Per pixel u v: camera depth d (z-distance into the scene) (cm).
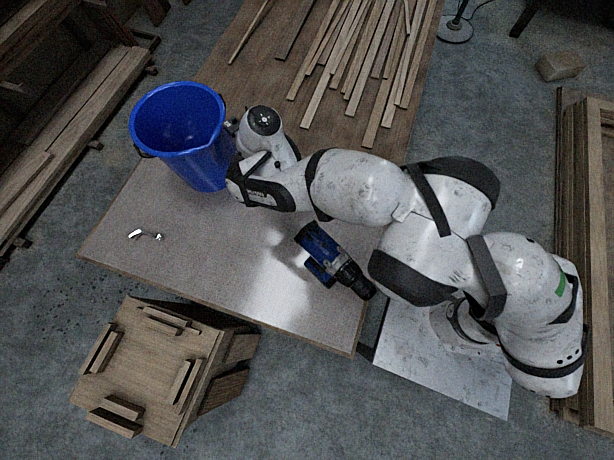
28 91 148.0
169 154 69.3
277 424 137.8
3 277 163.8
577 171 173.6
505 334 43.1
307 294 83.0
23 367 146.6
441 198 32.2
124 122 205.5
